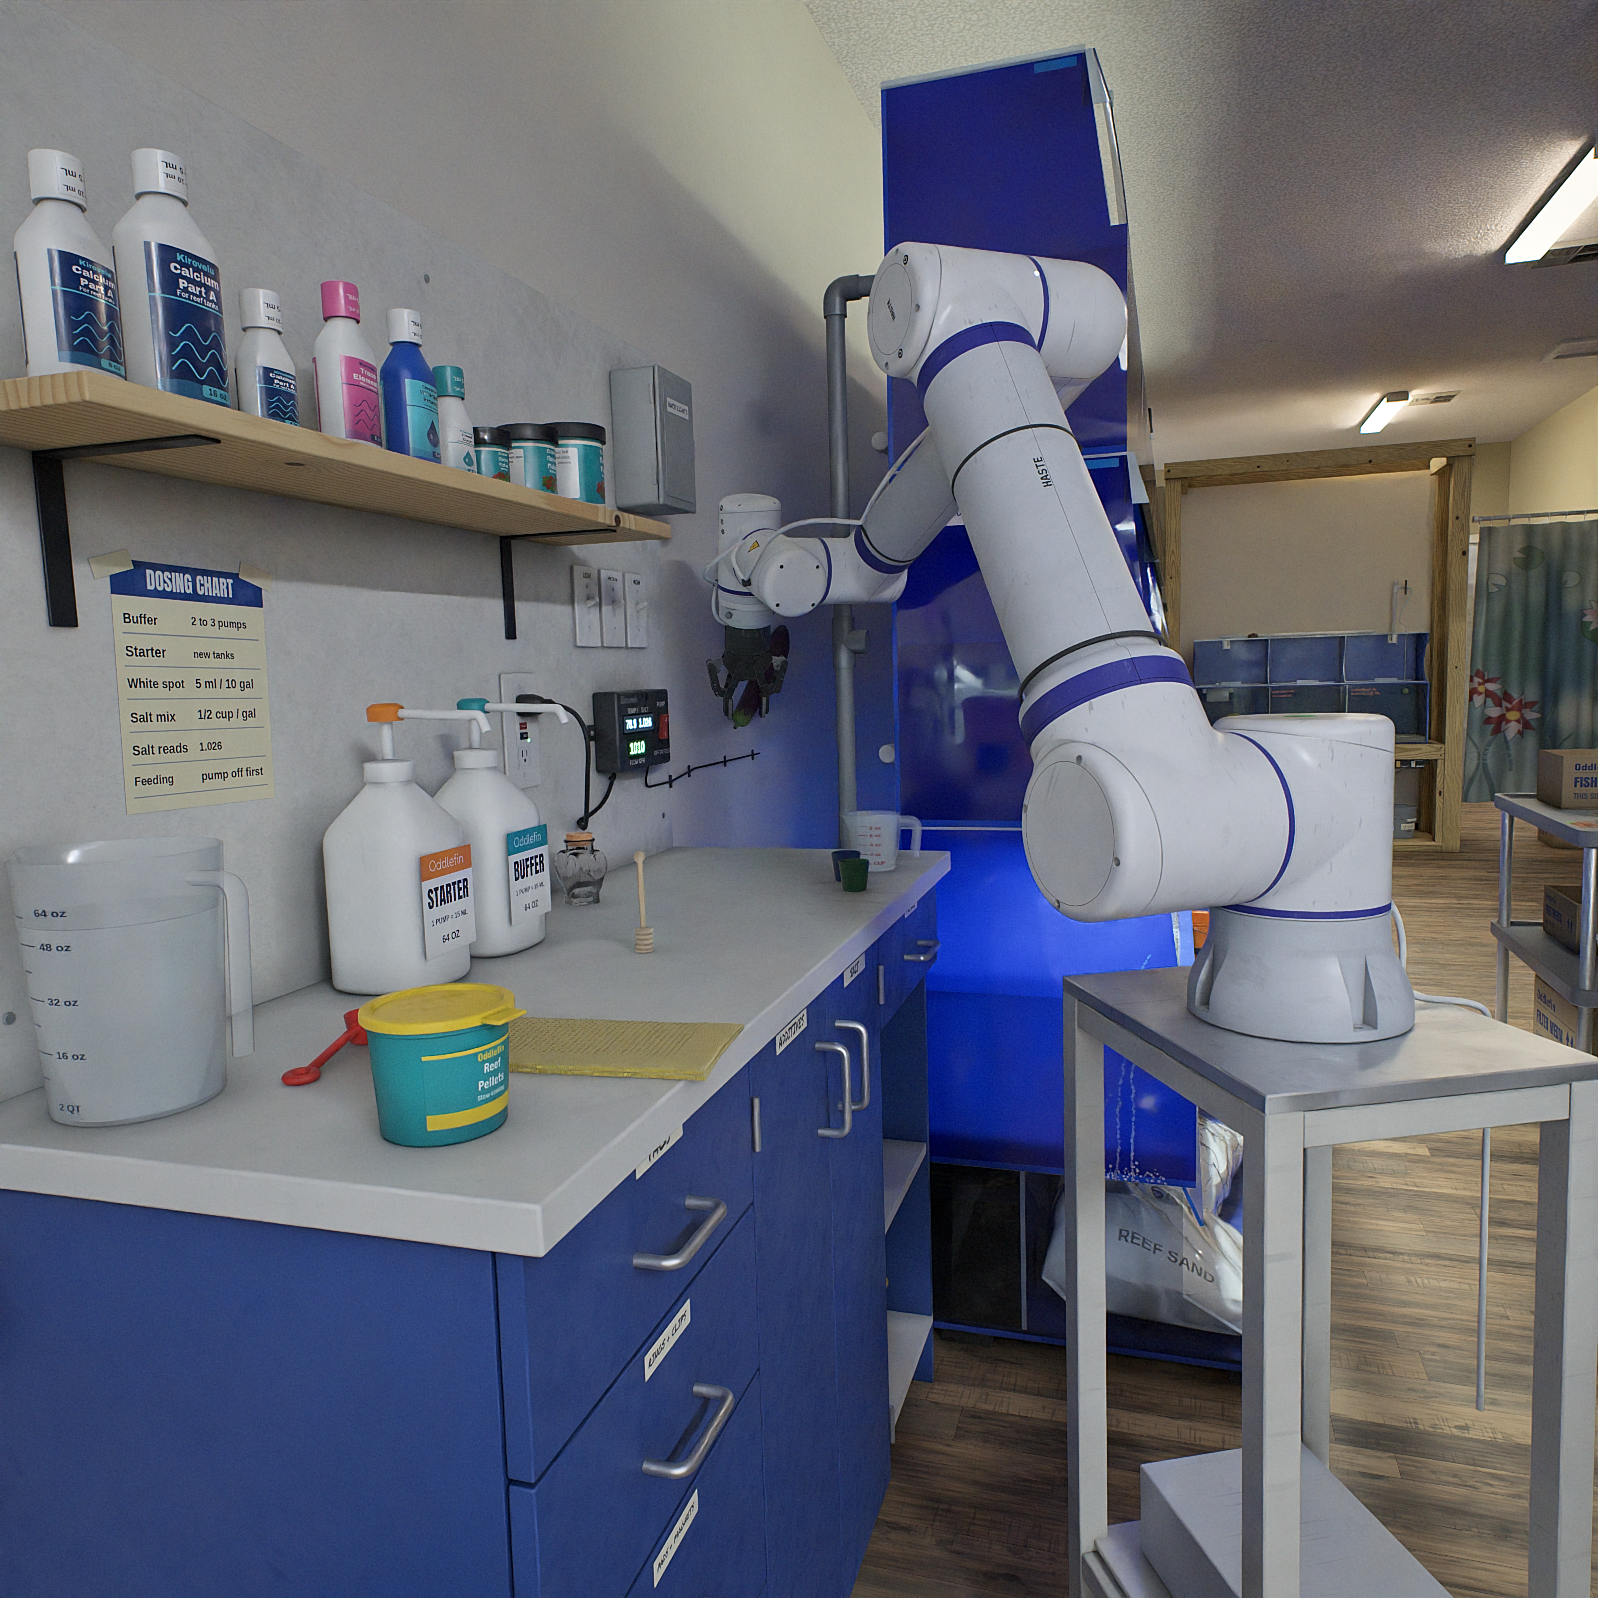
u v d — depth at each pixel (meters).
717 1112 1.012
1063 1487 1.760
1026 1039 2.015
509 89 1.591
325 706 1.225
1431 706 7.427
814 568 1.739
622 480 1.846
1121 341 1.333
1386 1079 0.968
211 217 1.082
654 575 1.994
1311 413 7.879
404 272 1.349
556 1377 0.750
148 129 1.017
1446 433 8.799
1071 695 1.050
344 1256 0.747
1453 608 6.952
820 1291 1.309
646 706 1.866
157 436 0.871
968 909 2.020
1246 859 1.016
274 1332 0.771
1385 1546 1.196
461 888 1.197
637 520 1.524
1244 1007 1.089
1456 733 7.020
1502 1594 1.546
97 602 0.968
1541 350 6.427
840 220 3.148
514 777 1.565
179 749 1.046
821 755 2.997
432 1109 0.770
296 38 1.209
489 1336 0.721
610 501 1.839
